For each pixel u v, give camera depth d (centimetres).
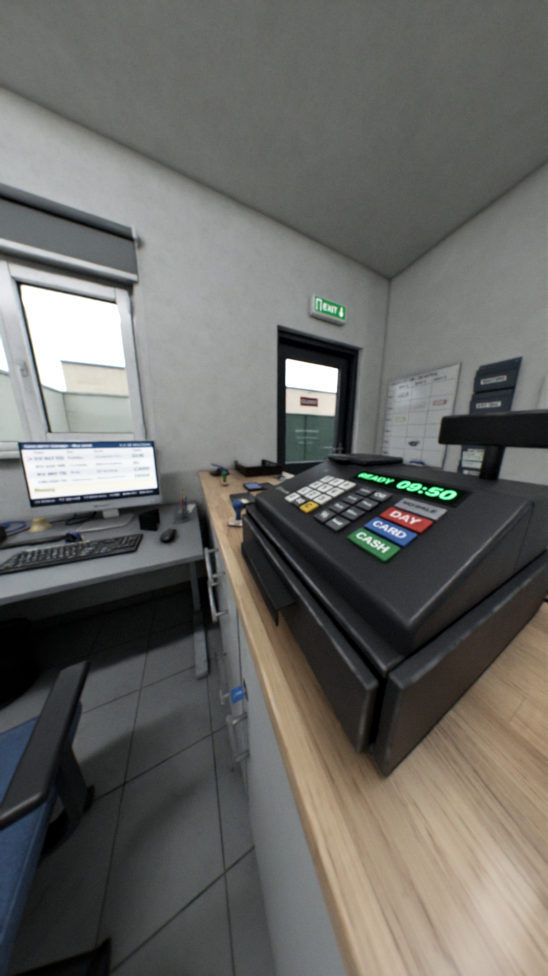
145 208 104.1
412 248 149.9
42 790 29.0
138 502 107.9
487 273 123.8
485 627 17.1
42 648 109.7
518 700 18.6
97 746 74.7
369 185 111.7
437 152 97.4
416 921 9.8
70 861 53.4
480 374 129.5
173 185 106.8
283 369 168.3
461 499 22.7
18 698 88.0
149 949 43.9
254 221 126.7
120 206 100.0
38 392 106.1
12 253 91.4
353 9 63.5
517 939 9.4
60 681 42.5
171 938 45.0
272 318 143.9
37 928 45.5
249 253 129.3
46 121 84.7
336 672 16.0
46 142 85.9
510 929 9.6
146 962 42.7
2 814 26.9
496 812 12.8
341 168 104.5
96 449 97.6
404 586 15.8
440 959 9.0
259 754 32.8
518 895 10.3
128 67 74.4
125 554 78.4
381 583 16.7
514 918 9.8
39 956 42.9
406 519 22.0
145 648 111.4
